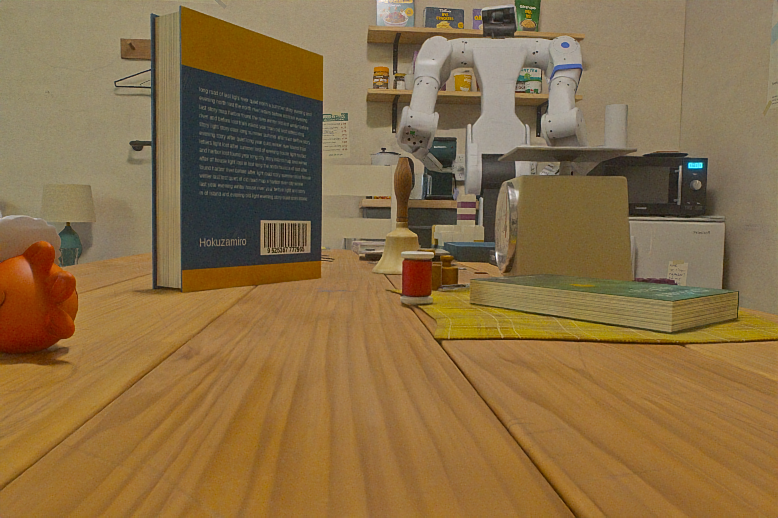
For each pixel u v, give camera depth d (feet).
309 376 0.941
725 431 0.722
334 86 9.953
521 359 1.085
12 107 9.631
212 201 2.044
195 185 1.984
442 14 9.656
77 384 0.878
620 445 0.670
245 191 2.161
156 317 1.475
